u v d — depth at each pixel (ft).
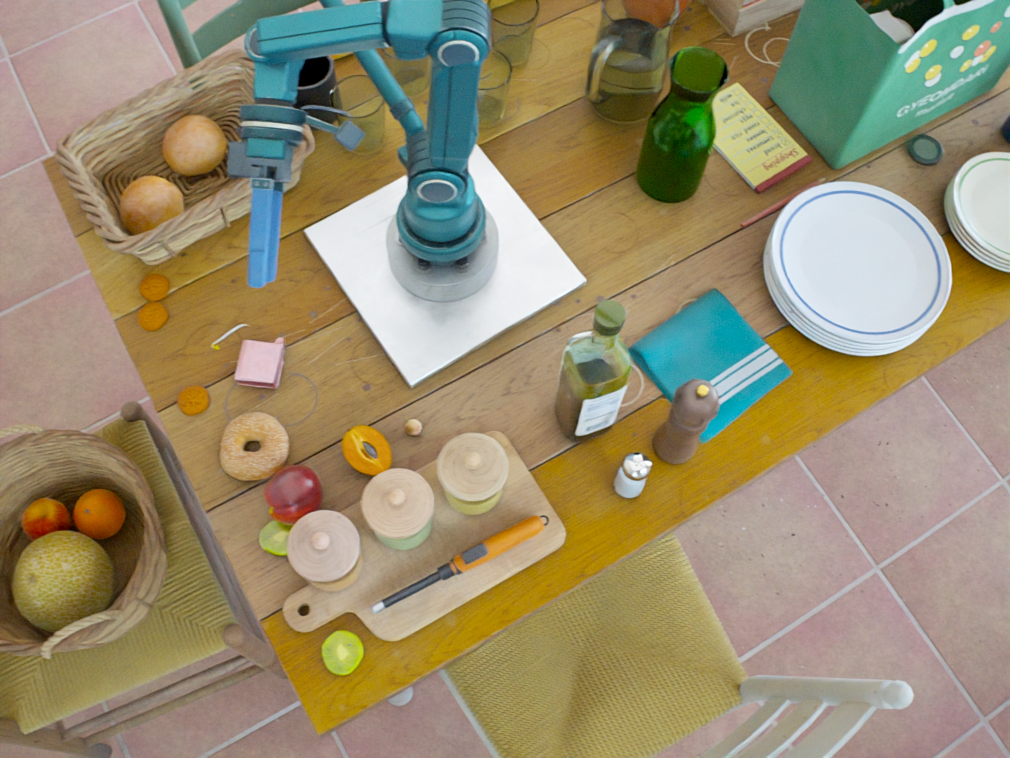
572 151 4.750
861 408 4.259
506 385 4.255
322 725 3.677
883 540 6.589
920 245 4.410
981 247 4.469
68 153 4.339
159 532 4.616
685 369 4.292
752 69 4.994
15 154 7.641
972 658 6.280
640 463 3.828
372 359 4.285
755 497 6.688
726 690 4.753
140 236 4.168
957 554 6.561
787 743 3.717
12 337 7.001
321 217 4.564
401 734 6.012
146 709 6.013
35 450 4.638
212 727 5.988
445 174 3.707
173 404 4.186
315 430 4.148
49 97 7.874
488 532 3.943
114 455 4.540
